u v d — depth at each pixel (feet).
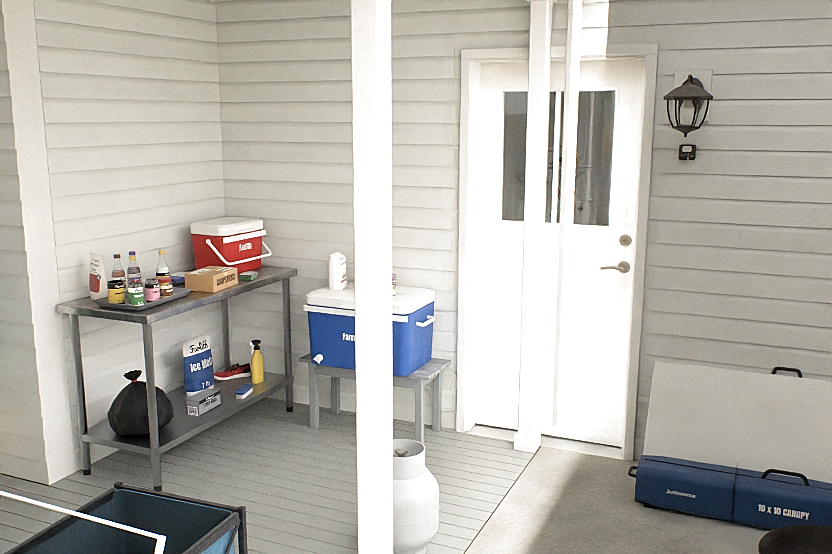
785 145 11.993
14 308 12.376
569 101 12.867
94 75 12.964
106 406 13.791
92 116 12.979
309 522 11.663
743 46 11.974
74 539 8.384
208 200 15.857
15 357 12.567
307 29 14.843
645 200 12.885
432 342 14.983
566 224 13.264
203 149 15.580
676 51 12.375
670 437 12.836
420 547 10.531
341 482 12.936
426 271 14.777
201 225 14.708
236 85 15.695
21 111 11.774
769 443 12.296
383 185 7.803
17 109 11.709
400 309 13.561
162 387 15.051
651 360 13.401
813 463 12.011
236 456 13.910
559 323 13.621
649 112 12.615
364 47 7.518
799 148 11.923
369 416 8.245
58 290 12.665
